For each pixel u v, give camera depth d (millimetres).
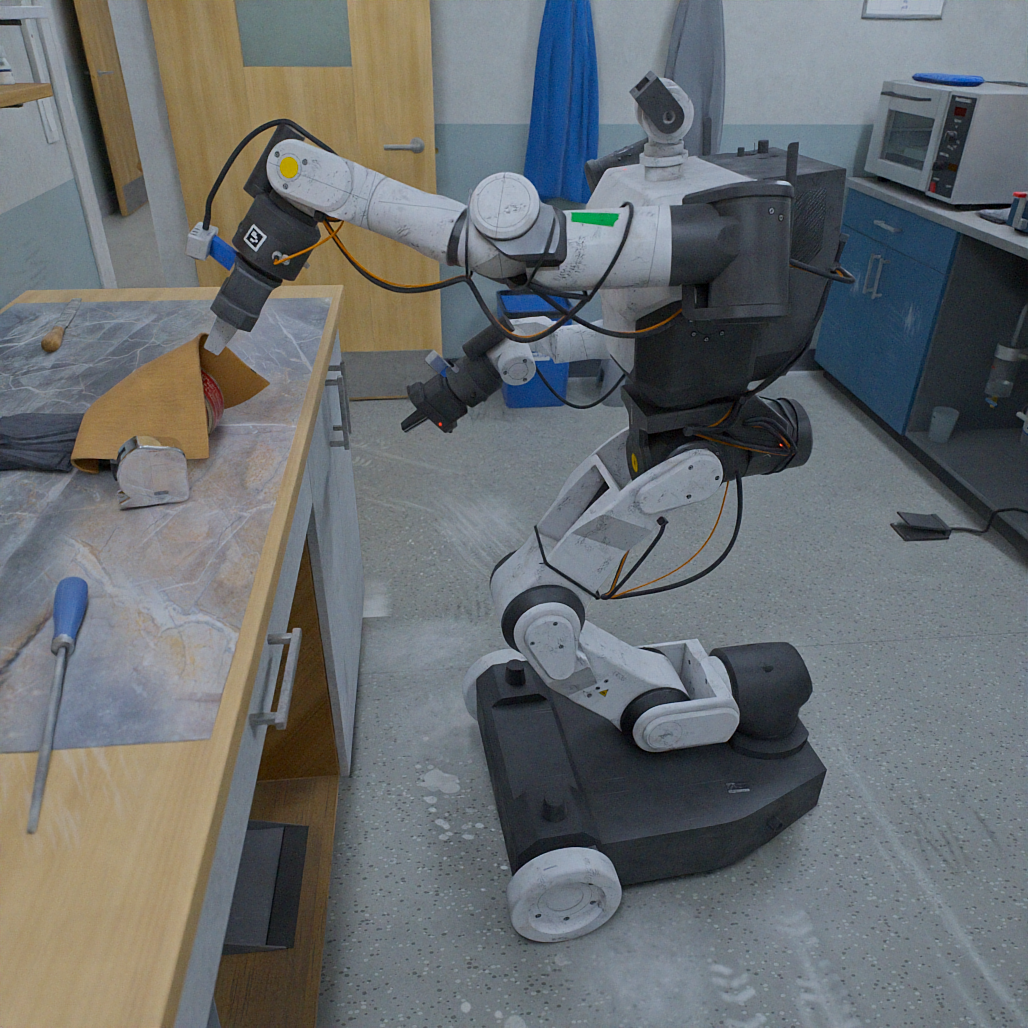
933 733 1937
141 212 6718
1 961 532
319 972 1340
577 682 1469
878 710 1999
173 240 3158
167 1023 513
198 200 3055
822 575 2478
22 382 1343
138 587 873
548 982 1428
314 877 1485
